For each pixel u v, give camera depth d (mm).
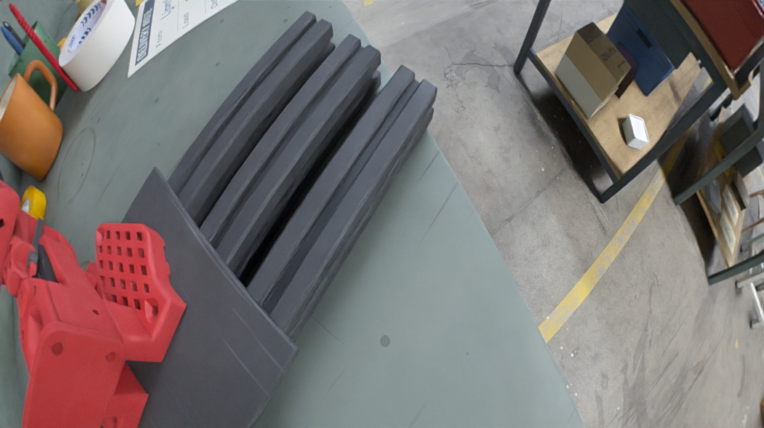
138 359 103
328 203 162
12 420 97
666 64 1011
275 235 183
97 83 241
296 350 129
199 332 129
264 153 167
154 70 236
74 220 185
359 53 197
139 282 120
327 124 178
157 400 116
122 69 243
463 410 151
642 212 1215
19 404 116
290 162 164
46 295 62
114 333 86
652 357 987
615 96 1208
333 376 158
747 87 377
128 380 109
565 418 146
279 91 189
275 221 175
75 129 220
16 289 61
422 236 183
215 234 153
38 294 61
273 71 187
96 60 223
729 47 401
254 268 176
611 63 959
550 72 1231
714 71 497
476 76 1445
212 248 144
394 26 1556
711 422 814
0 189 56
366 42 234
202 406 117
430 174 196
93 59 219
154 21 263
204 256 141
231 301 134
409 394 155
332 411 151
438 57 1481
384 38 1524
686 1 488
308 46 194
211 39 244
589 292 1100
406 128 171
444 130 1338
